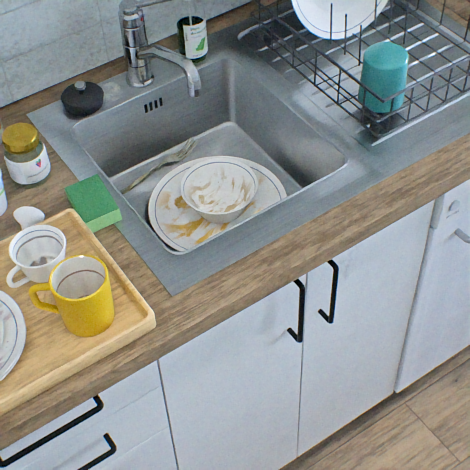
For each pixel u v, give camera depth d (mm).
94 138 1558
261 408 1643
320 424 1882
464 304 1905
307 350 1597
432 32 1663
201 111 1677
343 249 1340
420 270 1672
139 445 1447
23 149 1348
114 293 1252
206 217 1513
